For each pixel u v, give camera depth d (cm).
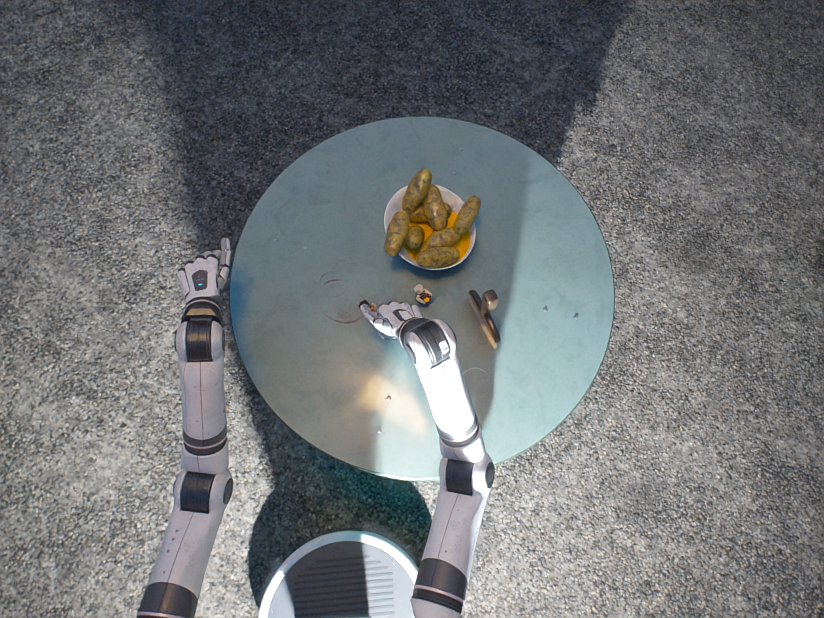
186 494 108.2
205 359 100.5
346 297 132.0
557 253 136.9
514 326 131.0
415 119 147.4
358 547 184.2
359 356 127.9
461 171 143.0
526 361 128.6
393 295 132.5
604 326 131.6
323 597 179.4
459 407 102.0
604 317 132.3
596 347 130.0
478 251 136.5
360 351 128.2
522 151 145.3
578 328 131.3
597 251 137.4
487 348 129.2
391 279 133.7
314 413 123.7
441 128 146.7
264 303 131.1
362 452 121.5
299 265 134.1
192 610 101.8
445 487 111.7
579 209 140.7
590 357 129.3
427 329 95.3
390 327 107.3
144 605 99.4
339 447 121.7
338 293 132.3
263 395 124.6
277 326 129.5
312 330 129.4
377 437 122.5
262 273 133.3
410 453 121.7
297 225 137.3
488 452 122.2
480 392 126.1
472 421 105.5
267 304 131.0
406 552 196.9
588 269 135.9
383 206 139.5
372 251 135.7
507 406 125.3
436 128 146.7
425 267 125.4
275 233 136.5
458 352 128.8
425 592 100.5
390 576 181.8
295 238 136.2
